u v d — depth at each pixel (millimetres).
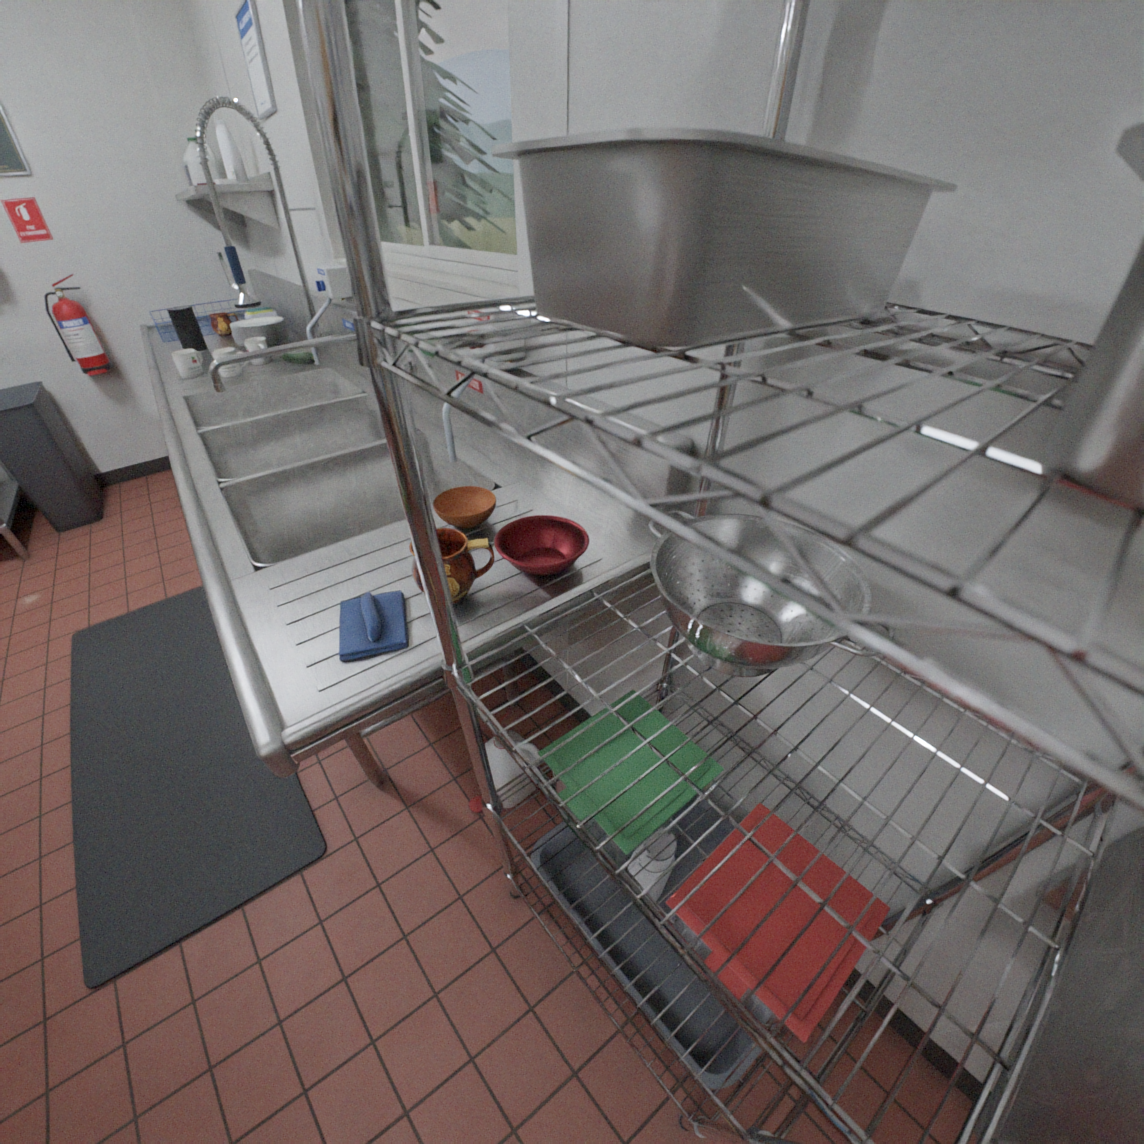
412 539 456
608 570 839
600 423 182
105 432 2689
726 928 535
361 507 1349
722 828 1052
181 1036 909
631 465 821
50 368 2378
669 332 257
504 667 1517
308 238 1790
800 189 246
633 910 1022
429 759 1488
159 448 2915
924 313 443
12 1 1649
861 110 424
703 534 168
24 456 2144
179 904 1112
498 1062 923
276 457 1524
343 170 271
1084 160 330
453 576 736
